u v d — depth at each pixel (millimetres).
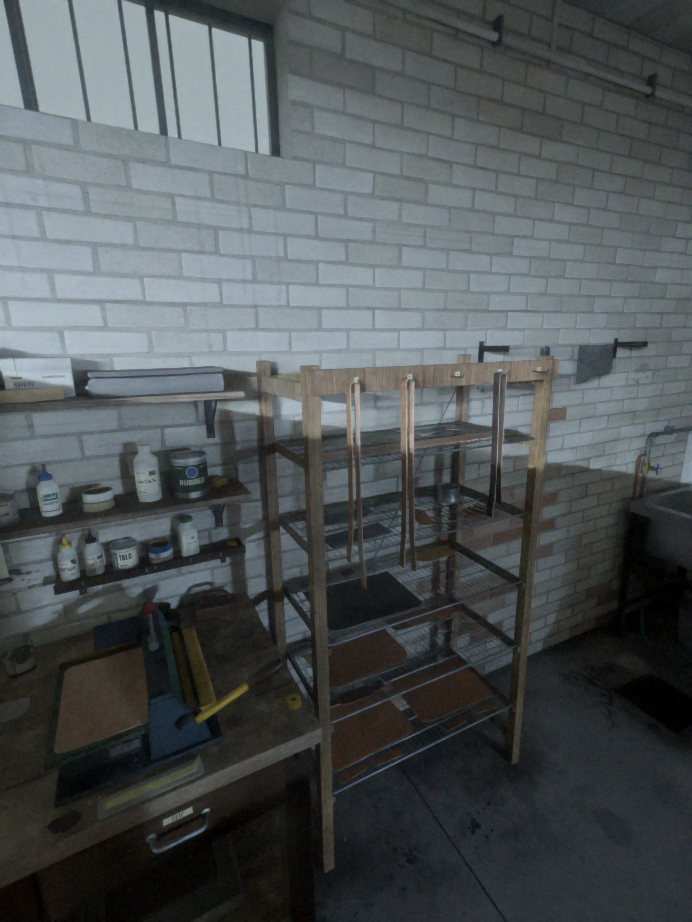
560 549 2572
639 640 2781
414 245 1753
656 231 2356
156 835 1005
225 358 1522
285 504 1737
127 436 1438
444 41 1633
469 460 2116
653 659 2620
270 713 1158
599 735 2128
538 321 2126
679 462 2930
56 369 1241
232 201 1434
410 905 1510
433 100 1660
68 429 1362
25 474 1339
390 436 1673
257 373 1560
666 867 1617
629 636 2818
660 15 1925
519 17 1748
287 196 1502
